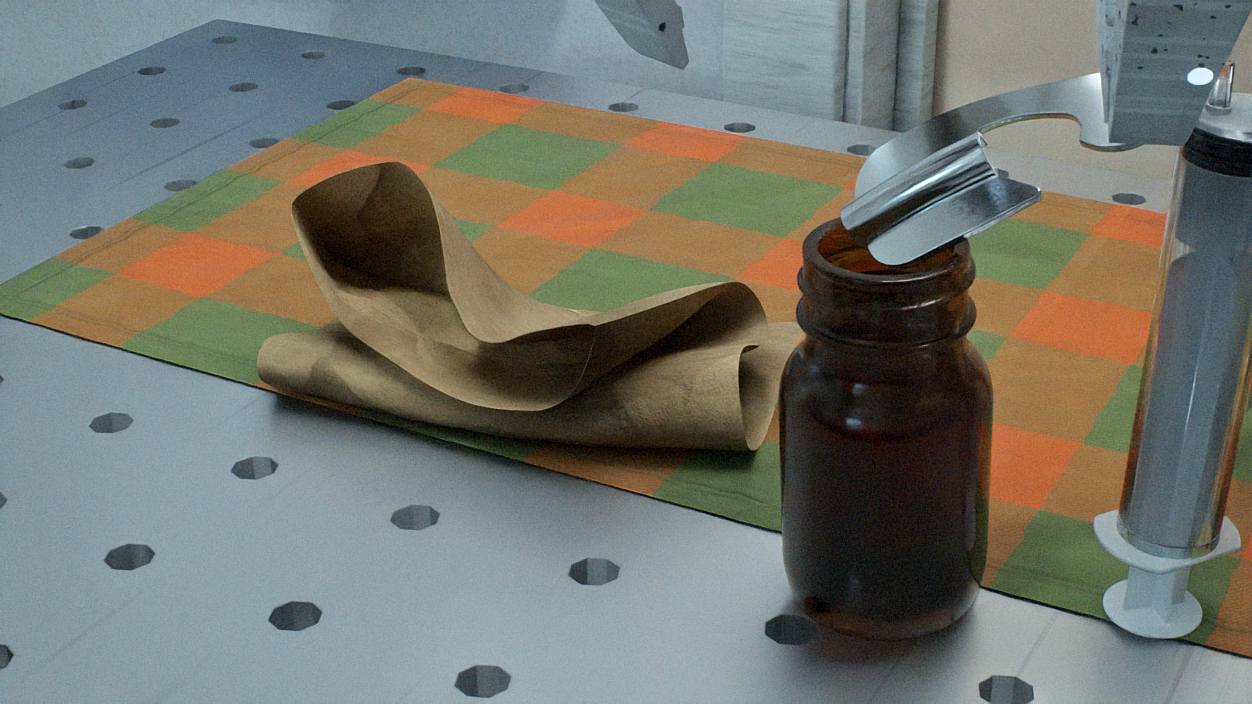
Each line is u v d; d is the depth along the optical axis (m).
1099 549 0.453
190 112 0.750
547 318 0.538
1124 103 0.323
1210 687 0.403
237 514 0.471
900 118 0.836
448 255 0.509
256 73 0.795
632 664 0.414
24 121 0.744
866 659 0.415
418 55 0.816
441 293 0.555
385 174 0.528
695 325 0.529
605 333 0.468
